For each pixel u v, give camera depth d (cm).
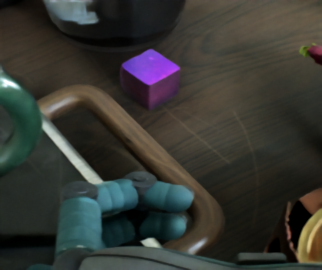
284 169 33.9
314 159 34.4
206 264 16.0
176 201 21.8
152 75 35.1
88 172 28.5
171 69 35.5
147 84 34.7
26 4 44.2
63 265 17.4
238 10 44.0
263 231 31.0
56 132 30.2
